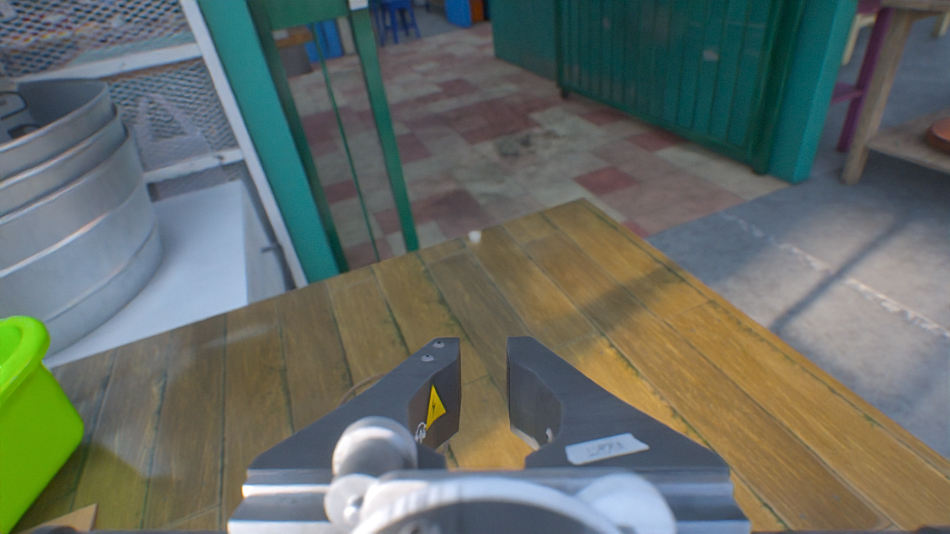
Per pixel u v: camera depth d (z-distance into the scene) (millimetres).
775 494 406
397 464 97
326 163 3242
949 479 398
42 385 481
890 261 1798
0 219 676
